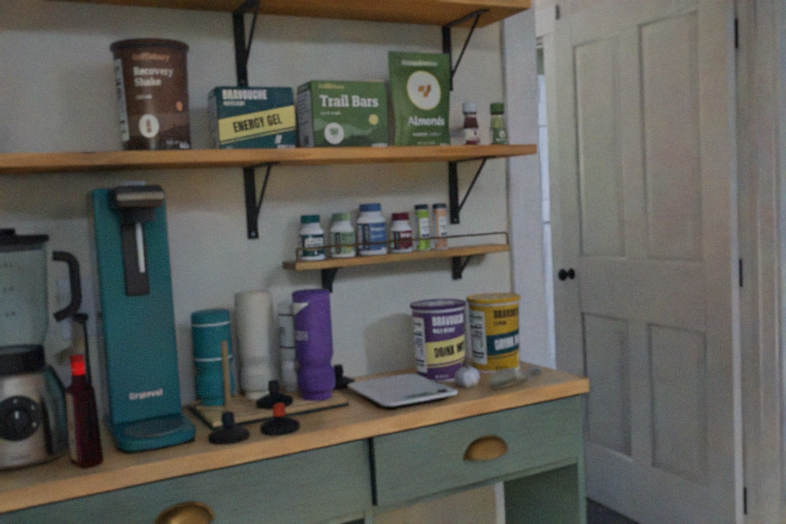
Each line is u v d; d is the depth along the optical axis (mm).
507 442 1554
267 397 1473
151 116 1371
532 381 1632
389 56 1641
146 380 1400
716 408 2612
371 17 1707
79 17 1471
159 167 1480
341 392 1626
